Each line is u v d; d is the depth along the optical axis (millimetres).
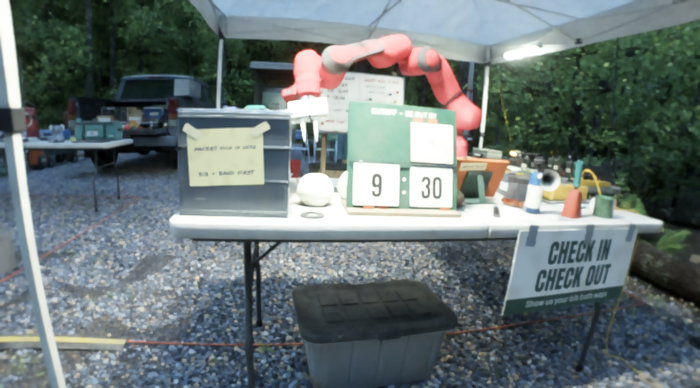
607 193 2218
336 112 3541
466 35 3758
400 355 1301
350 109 1094
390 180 1096
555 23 2782
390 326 1243
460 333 1758
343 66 1139
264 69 8752
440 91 1459
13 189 706
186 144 893
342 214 1061
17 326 1436
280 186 956
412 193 1112
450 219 1077
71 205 3584
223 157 913
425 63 1308
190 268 2319
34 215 3128
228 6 3196
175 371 1317
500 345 1647
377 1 3236
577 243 1129
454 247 3124
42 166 5851
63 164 6655
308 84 1170
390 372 1320
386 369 1309
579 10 2430
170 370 1321
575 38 2604
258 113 904
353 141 1094
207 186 926
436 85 1451
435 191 1123
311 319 1272
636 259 2431
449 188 1130
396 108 1115
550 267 1127
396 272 2498
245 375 1359
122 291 1893
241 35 3440
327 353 1211
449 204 1129
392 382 1342
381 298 1458
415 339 1291
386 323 1273
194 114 880
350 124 1093
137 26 18326
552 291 1155
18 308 1577
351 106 1095
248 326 1078
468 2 3250
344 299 1431
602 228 1145
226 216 952
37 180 4875
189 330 1614
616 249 1179
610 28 2165
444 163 1134
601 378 1347
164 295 1918
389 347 1274
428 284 2344
